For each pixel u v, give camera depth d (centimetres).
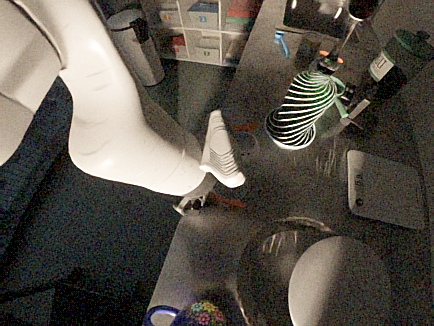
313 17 83.6
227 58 167.8
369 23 57.6
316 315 22.8
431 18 34.0
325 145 38.6
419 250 27.2
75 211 124.2
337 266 25.6
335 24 81.9
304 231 30.9
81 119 8.5
